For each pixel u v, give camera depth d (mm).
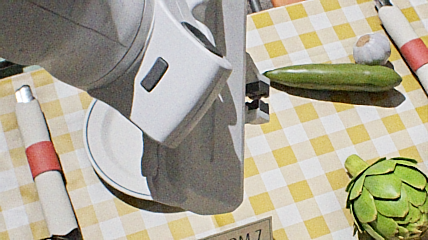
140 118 512
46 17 451
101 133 1007
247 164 1030
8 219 952
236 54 631
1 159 988
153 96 509
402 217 926
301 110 1078
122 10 493
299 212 1008
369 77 1073
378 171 946
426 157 1069
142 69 512
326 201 1020
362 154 1059
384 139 1074
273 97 1083
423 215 933
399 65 1134
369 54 1088
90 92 526
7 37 449
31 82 1044
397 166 958
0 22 438
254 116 656
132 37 501
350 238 1000
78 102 1041
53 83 1049
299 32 1139
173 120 505
